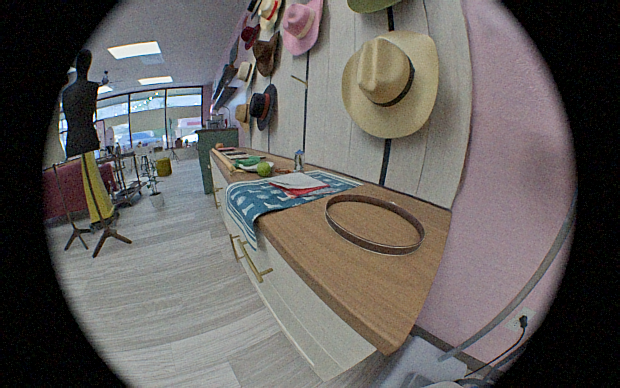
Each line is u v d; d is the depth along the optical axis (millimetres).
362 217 324
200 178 2664
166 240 984
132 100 4138
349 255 215
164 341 328
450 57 239
